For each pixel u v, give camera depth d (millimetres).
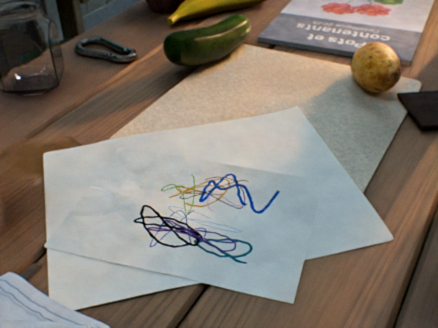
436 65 711
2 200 467
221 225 475
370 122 598
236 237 462
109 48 772
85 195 511
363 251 448
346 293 414
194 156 552
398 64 613
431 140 574
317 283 422
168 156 552
